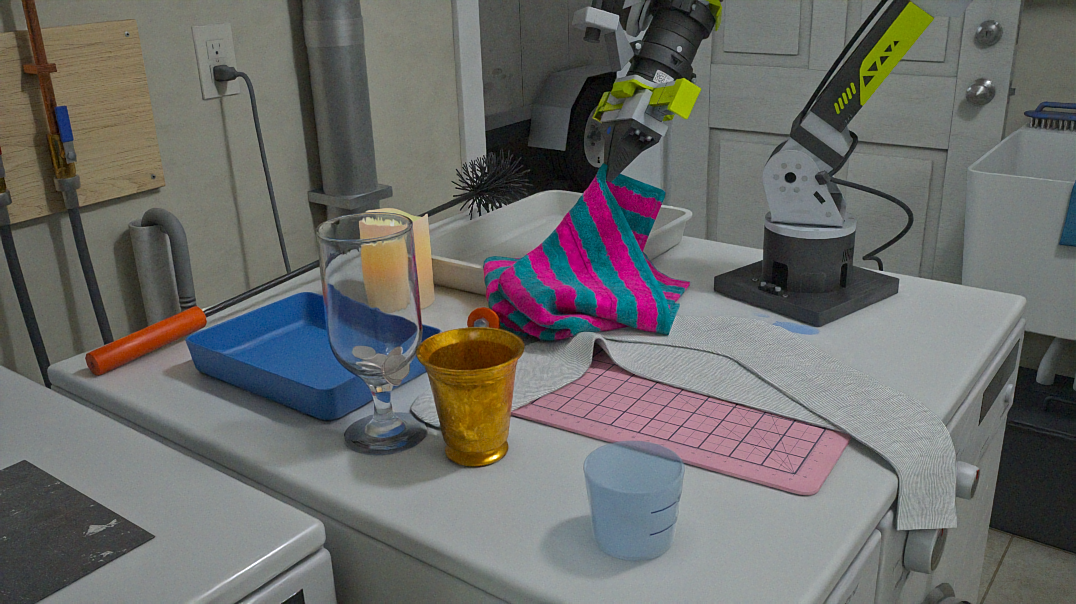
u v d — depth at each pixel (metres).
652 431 0.762
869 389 0.803
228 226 1.674
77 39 1.383
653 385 0.838
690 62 0.978
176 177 1.574
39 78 1.324
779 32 2.581
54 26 1.371
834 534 0.634
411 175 2.017
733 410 0.790
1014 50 2.274
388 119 1.933
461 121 2.097
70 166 1.370
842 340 0.923
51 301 1.445
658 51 0.956
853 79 0.921
